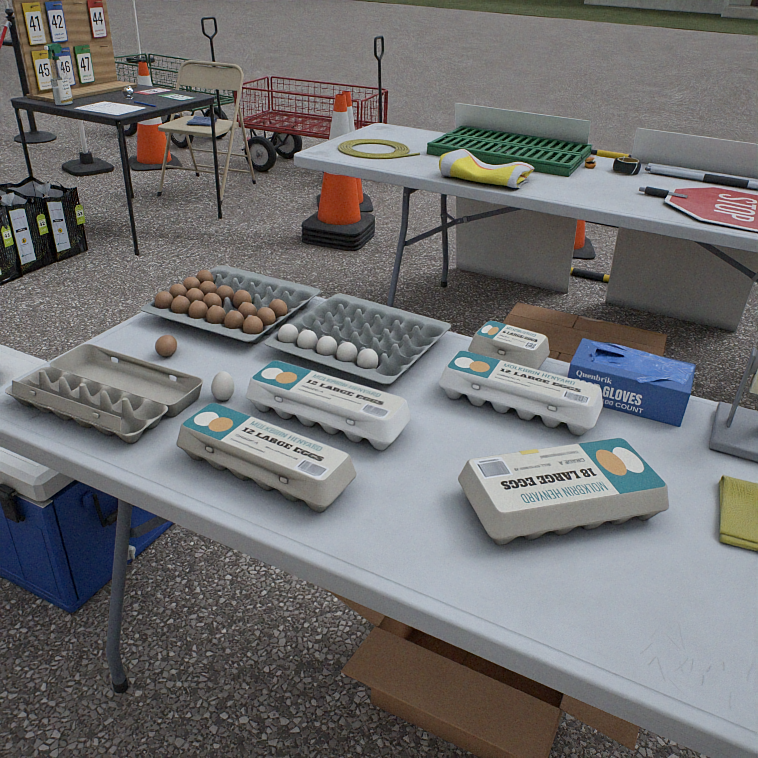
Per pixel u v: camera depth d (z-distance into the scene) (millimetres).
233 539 1066
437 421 1315
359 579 982
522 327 3168
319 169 2857
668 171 2824
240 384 1395
